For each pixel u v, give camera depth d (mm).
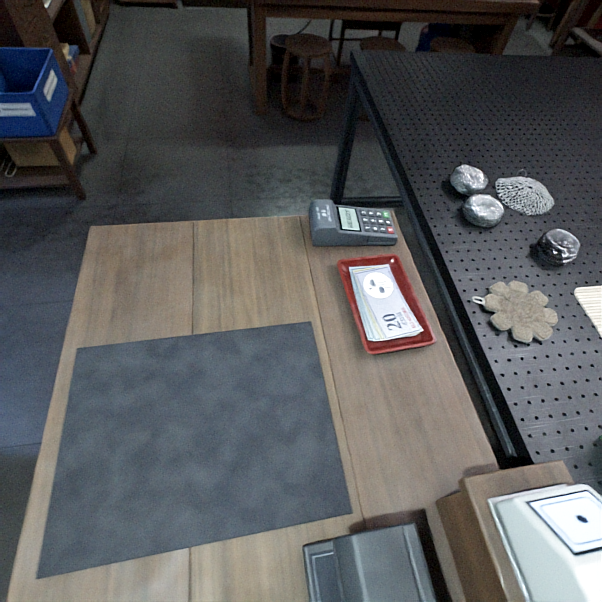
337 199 1849
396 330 642
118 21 3296
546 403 626
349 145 1598
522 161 1029
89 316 624
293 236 766
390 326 647
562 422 610
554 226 885
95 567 438
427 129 1081
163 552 449
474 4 2256
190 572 444
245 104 2698
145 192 2093
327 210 739
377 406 577
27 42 1865
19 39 1814
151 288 665
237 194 2147
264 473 507
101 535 453
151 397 553
